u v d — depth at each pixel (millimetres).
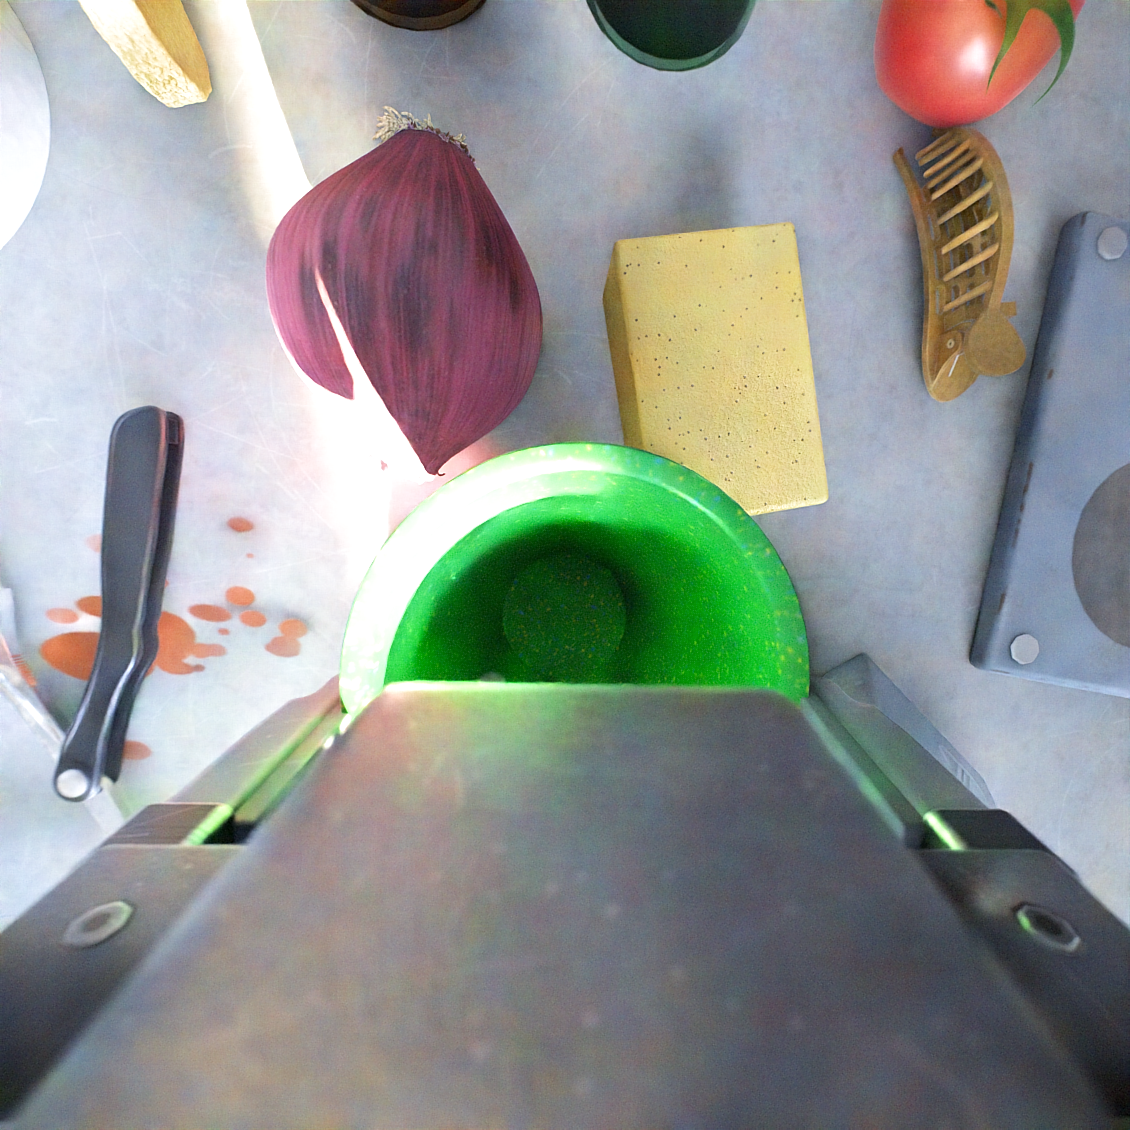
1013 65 161
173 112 171
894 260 200
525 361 141
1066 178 206
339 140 177
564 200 186
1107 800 223
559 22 182
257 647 183
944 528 208
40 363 171
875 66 185
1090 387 199
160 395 175
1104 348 198
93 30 168
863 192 197
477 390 134
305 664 185
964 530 209
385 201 113
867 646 207
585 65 184
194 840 57
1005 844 58
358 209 111
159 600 176
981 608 209
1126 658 207
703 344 159
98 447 174
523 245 185
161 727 181
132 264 172
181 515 178
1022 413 207
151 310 174
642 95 187
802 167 194
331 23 175
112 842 56
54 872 180
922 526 207
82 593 176
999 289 176
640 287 156
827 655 206
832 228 197
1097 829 223
